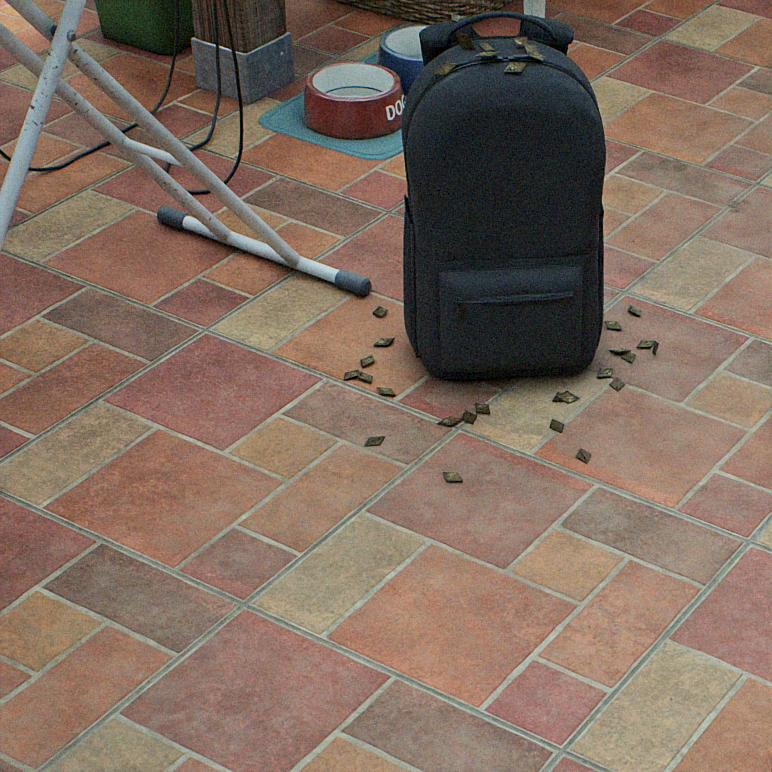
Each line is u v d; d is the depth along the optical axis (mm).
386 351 2477
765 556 2154
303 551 2123
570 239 2308
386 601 2056
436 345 2368
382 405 2372
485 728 1899
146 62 3198
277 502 2194
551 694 1946
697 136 3063
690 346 2525
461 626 2028
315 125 2994
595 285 2369
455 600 2063
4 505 2164
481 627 2028
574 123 2212
